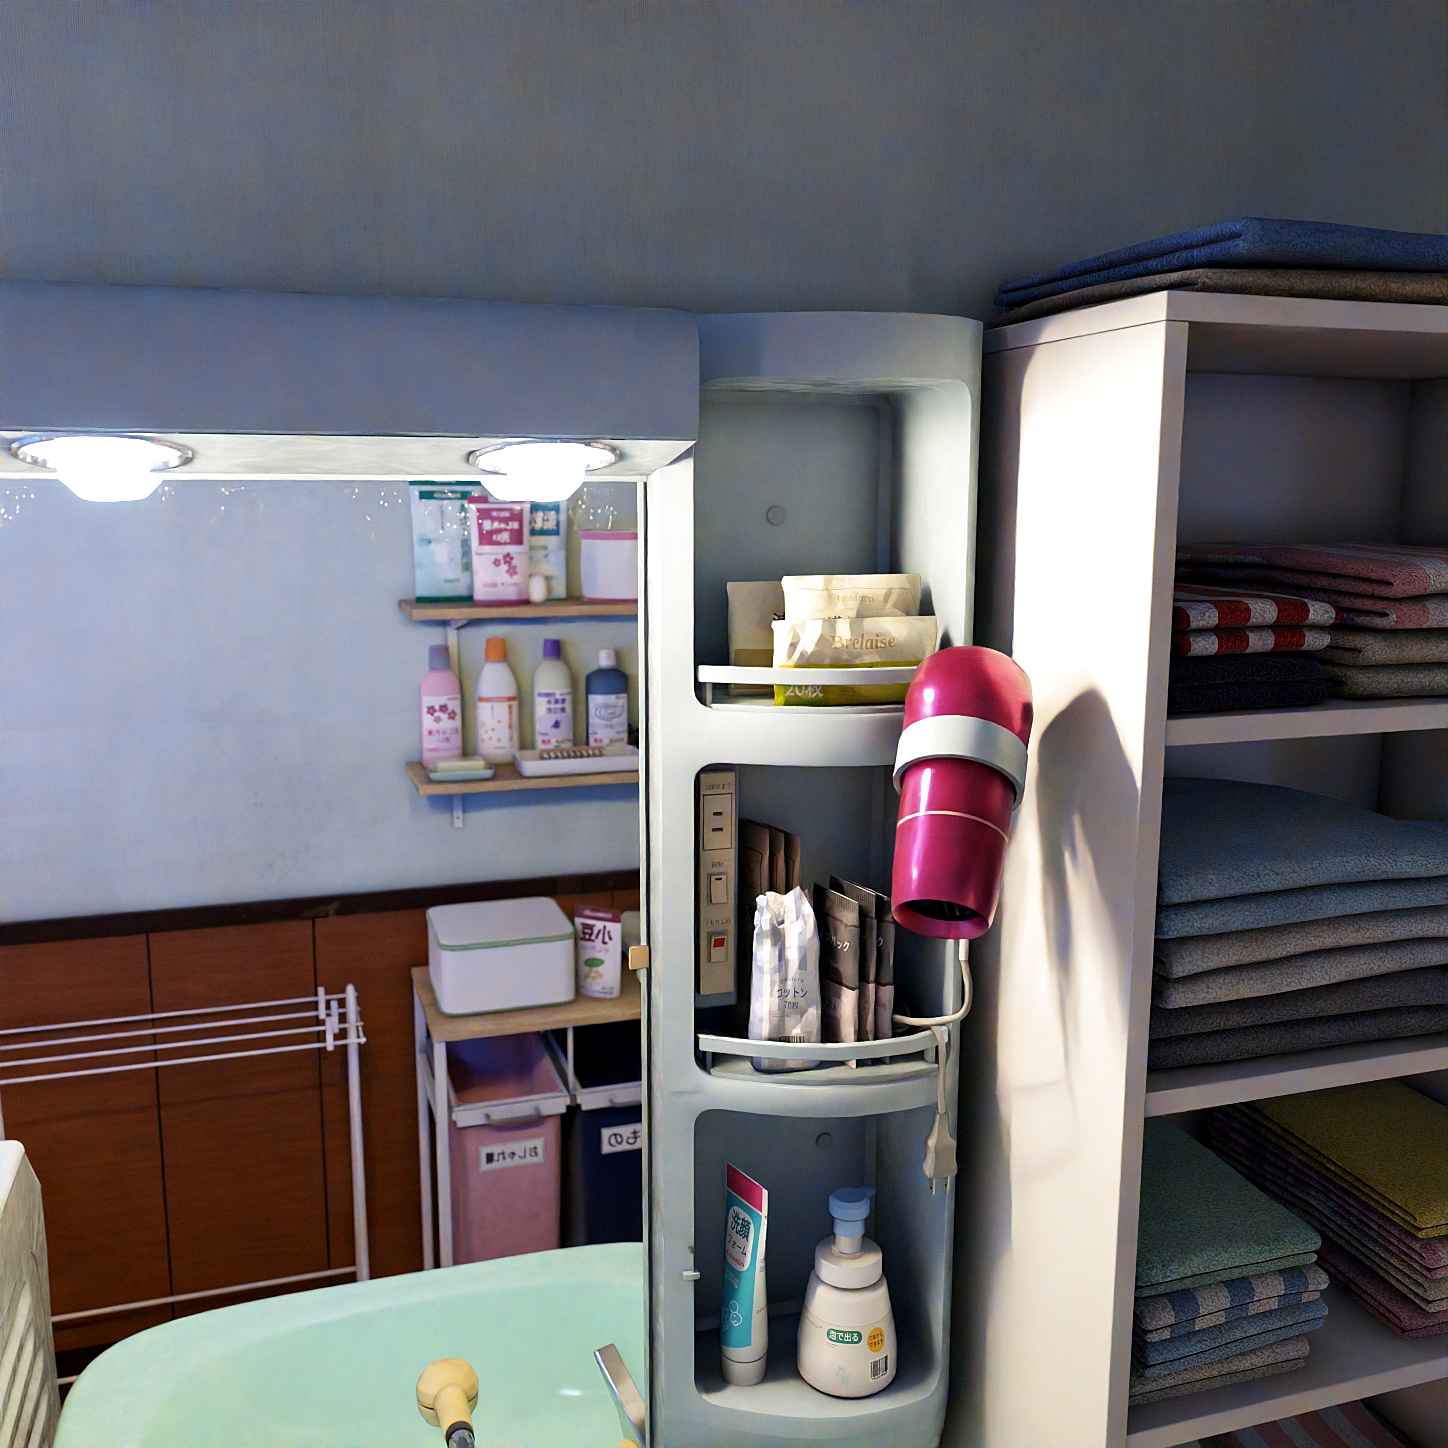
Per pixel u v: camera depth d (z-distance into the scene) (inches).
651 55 43.80
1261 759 55.26
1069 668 40.85
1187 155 50.33
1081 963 41.01
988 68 47.41
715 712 42.68
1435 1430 56.16
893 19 46.09
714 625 46.81
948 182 47.60
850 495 47.63
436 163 42.28
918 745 38.09
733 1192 47.59
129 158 39.66
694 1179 49.86
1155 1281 41.94
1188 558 48.89
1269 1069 41.41
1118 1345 40.62
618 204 44.20
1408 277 38.47
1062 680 41.24
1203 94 50.15
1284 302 36.82
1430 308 38.34
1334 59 51.64
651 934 45.34
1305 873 40.88
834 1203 46.94
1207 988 40.27
